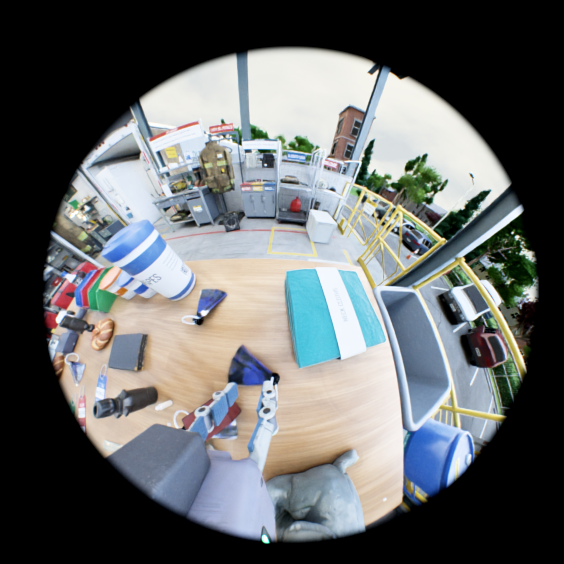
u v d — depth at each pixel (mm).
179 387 131
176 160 1170
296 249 1687
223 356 183
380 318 267
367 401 158
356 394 167
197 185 1305
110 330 120
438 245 517
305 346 161
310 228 1862
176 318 201
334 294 215
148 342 155
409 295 618
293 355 203
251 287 271
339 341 168
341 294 217
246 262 313
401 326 676
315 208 1933
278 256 1555
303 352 156
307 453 102
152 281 139
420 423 174
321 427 132
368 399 160
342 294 217
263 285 278
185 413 109
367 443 107
